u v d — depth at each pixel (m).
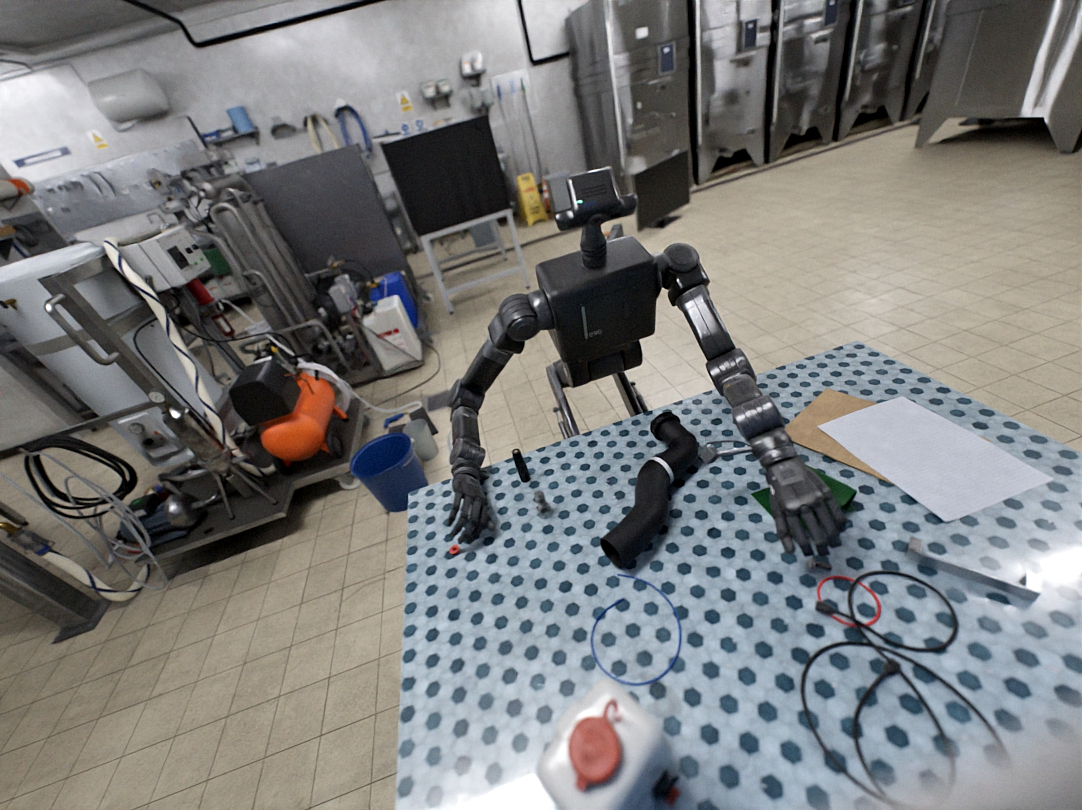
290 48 5.105
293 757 1.343
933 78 4.452
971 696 0.539
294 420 2.012
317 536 2.092
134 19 4.575
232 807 1.273
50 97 4.830
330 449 2.135
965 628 0.596
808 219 3.880
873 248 3.155
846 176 4.594
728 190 5.178
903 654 0.588
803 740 0.542
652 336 2.874
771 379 1.105
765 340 2.543
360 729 1.363
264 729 1.430
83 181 5.254
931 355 2.123
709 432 1.005
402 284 3.558
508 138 6.147
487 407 2.648
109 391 1.866
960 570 0.640
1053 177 3.418
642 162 5.305
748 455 0.925
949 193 3.629
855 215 3.711
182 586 2.032
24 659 1.898
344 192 3.522
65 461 3.392
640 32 4.593
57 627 2.005
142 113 4.856
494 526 0.888
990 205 3.278
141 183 5.398
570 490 0.960
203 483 2.324
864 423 0.915
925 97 6.785
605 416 2.321
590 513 0.898
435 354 3.411
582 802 0.415
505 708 0.646
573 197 0.907
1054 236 2.729
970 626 0.596
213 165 2.594
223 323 2.245
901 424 0.892
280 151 5.586
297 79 5.263
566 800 0.420
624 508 0.888
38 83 4.752
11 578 1.754
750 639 0.645
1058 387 1.798
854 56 5.273
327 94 5.406
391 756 1.285
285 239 3.592
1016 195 3.313
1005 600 0.611
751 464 0.904
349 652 1.578
